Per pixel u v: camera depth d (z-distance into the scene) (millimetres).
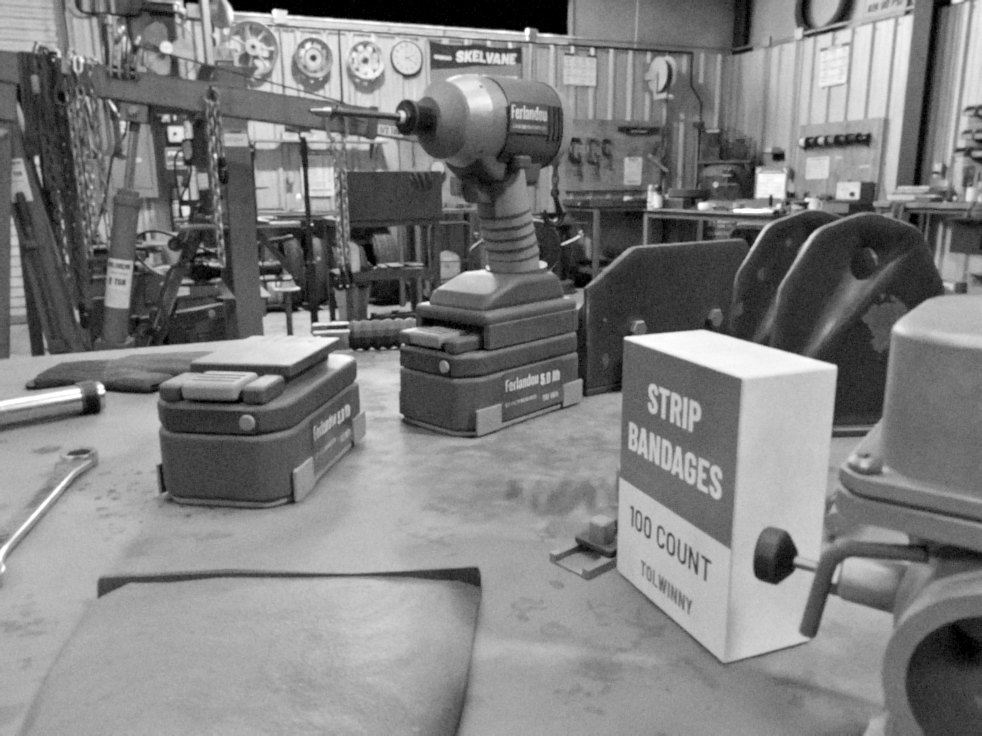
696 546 283
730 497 262
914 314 185
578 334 641
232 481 410
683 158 8554
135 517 406
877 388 522
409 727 232
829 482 443
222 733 228
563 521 396
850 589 230
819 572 191
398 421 567
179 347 842
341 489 441
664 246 647
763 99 8190
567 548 356
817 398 264
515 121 519
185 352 739
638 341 309
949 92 6294
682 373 282
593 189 8161
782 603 278
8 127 2425
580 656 282
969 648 191
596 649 286
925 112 6535
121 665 260
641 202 7781
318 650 267
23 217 2469
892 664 165
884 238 500
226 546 372
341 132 2652
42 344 2771
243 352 462
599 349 625
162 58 6019
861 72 7098
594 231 7570
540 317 559
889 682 166
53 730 234
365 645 271
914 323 173
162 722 232
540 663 278
